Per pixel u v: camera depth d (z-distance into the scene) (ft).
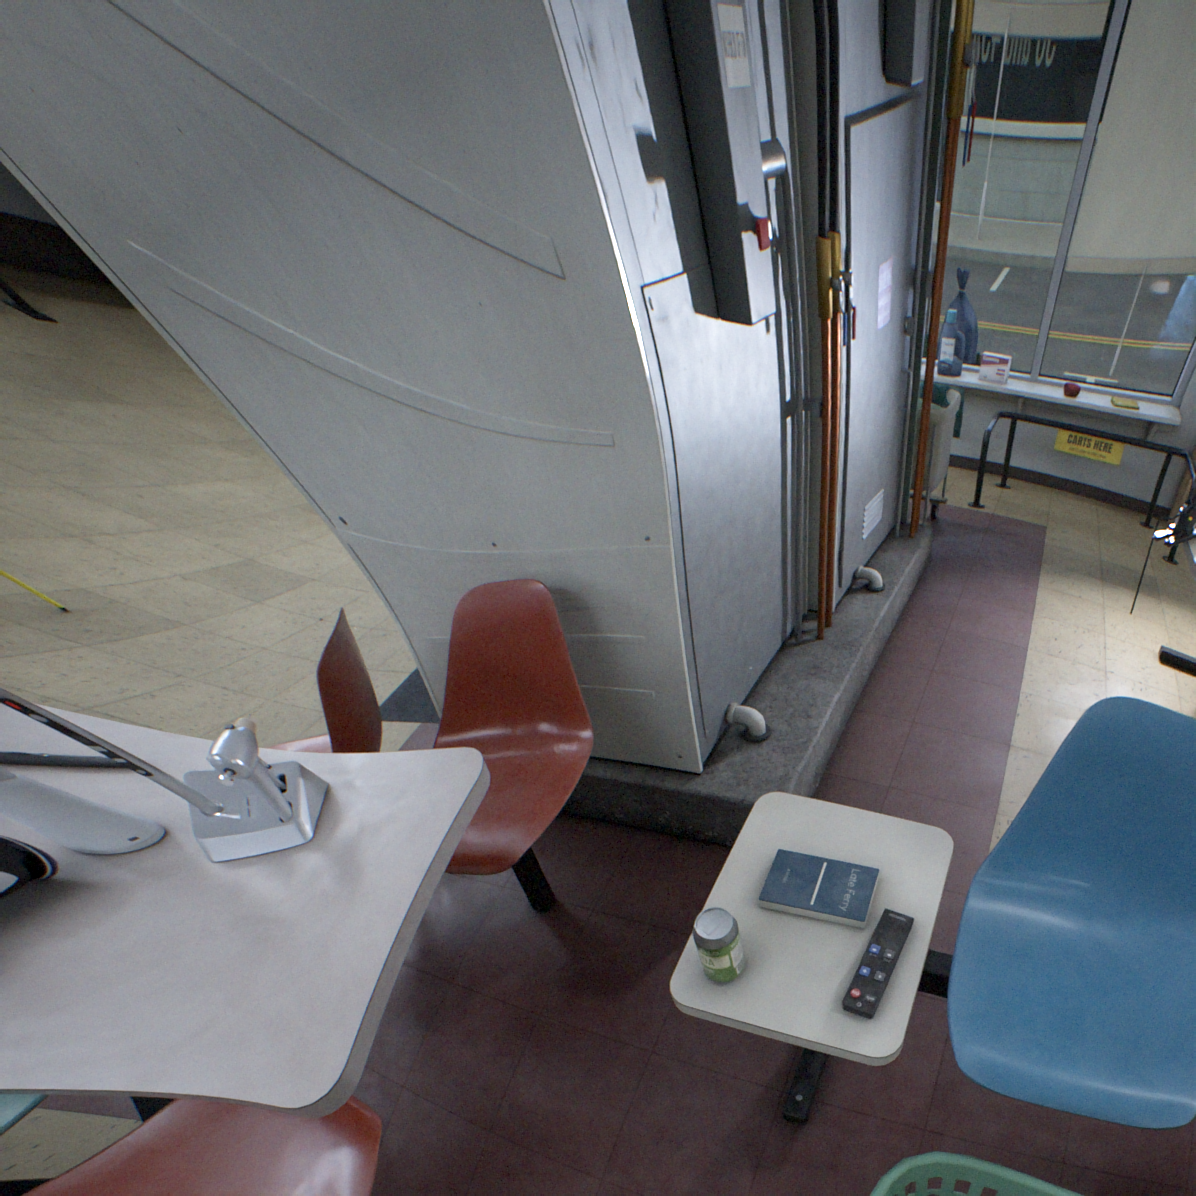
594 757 5.471
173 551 8.514
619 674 4.574
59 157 2.948
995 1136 4.727
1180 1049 3.442
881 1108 4.789
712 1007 3.435
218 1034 2.175
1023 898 3.841
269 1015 2.232
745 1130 4.654
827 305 3.647
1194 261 8.698
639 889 5.580
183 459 9.927
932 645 7.527
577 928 5.366
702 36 2.567
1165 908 3.761
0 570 7.219
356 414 3.149
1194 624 8.694
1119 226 8.635
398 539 3.677
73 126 2.855
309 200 2.647
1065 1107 3.332
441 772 2.956
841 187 3.677
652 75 2.521
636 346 2.529
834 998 3.497
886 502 7.017
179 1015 2.210
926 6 4.106
